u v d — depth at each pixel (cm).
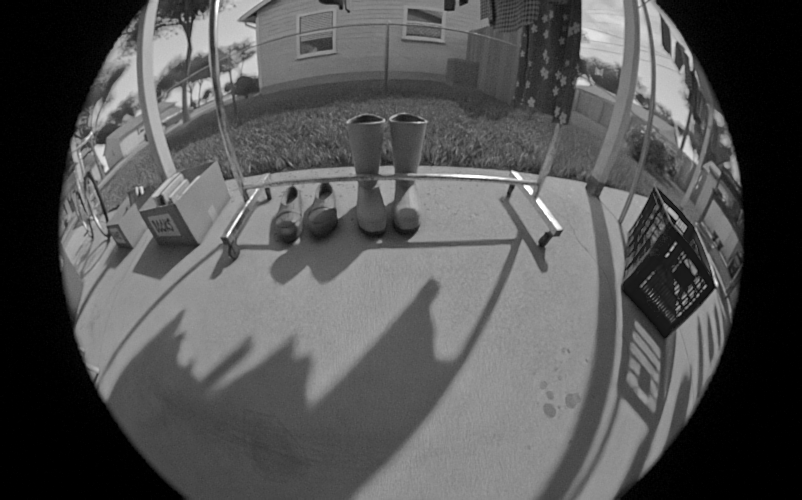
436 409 35.7
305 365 41.2
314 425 30.9
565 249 71.1
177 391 24.1
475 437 30.0
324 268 62.2
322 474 22.0
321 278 59.6
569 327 47.7
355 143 63.2
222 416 25.6
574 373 37.1
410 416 34.6
